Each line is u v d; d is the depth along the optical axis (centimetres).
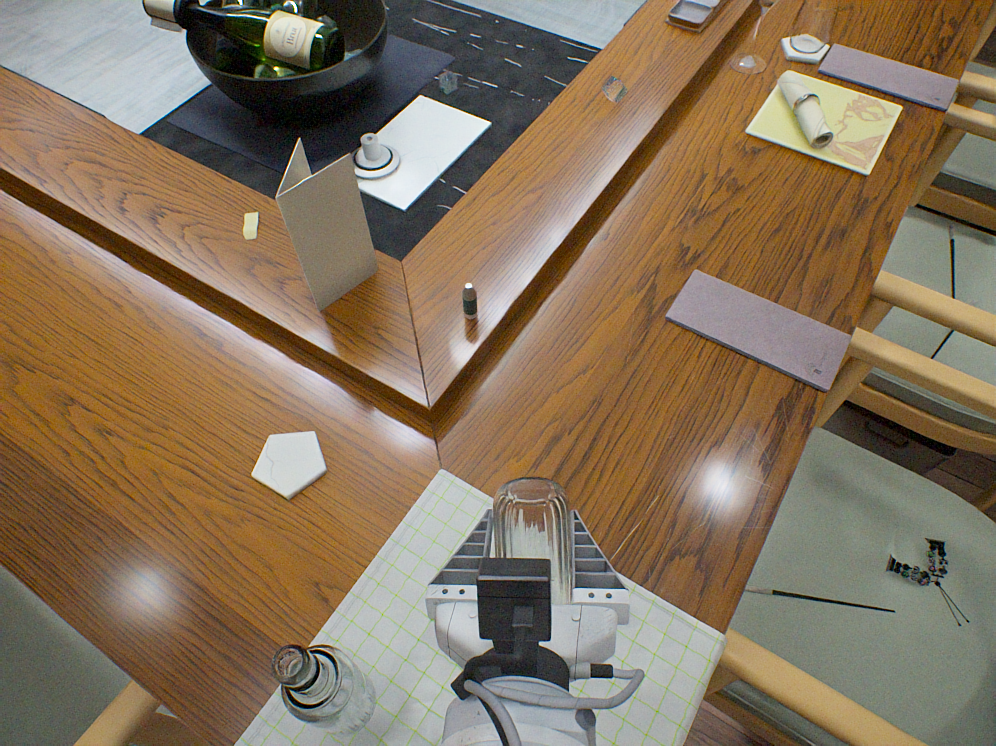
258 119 127.8
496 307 92.4
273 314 92.4
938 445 156.7
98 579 77.0
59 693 98.9
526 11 152.6
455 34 143.4
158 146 112.7
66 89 139.1
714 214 107.9
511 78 134.3
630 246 104.4
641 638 72.4
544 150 110.5
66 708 97.7
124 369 93.2
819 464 117.2
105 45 147.9
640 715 68.3
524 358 93.1
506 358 93.1
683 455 84.5
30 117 117.8
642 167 114.5
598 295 99.1
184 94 137.4
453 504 81.2
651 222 107.2
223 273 96.7
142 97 137.1
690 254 103.3
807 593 105.0
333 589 76.0
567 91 119.2
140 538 79.7
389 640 72.7
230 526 80.3
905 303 109.8
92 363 93.8
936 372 100.8
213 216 103.2
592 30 147.8
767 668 78.6
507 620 38.7
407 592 75.5
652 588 75.5
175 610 75.0
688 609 74.1
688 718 68.1
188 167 109.6
